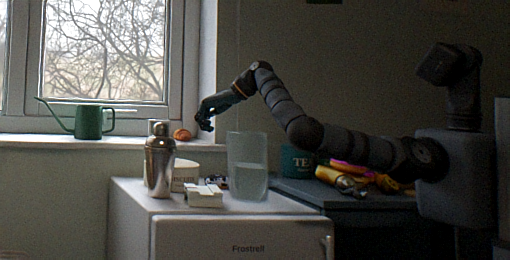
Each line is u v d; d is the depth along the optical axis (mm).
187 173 1659
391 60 2111
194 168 1676
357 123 2069
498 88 2174
